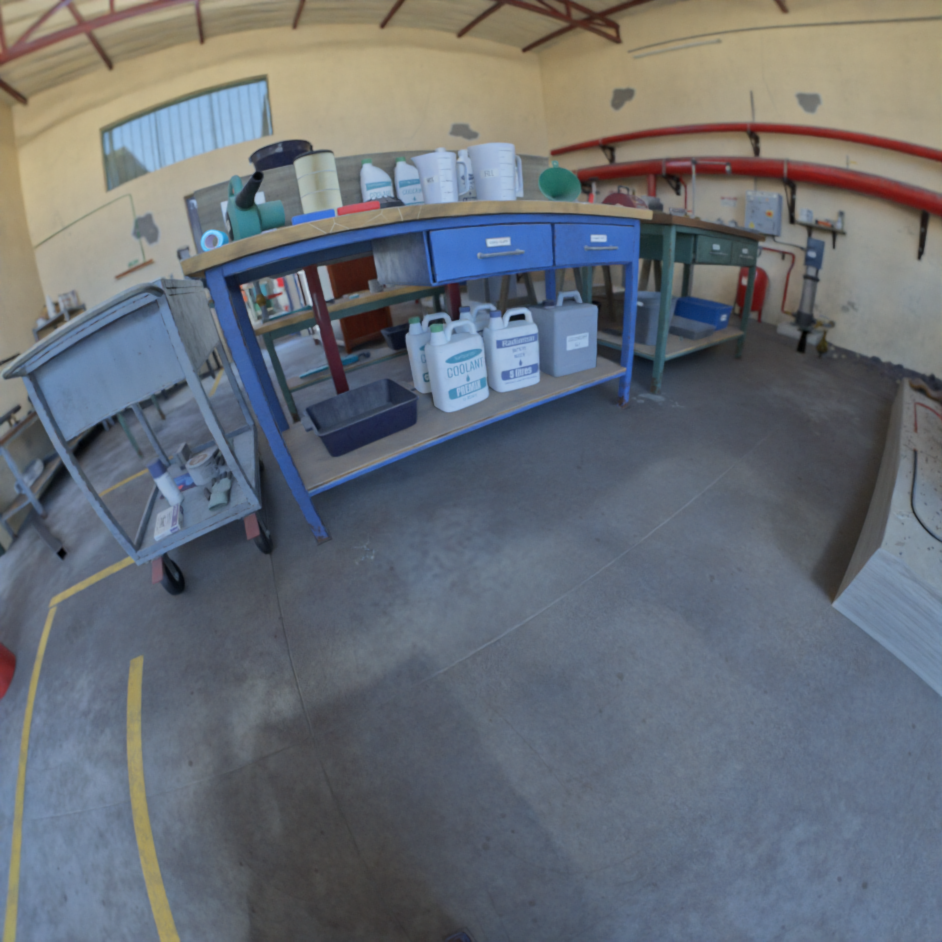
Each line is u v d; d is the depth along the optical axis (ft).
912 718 1.153
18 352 4.882
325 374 5.974
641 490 3.657
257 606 2.869
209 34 4.016
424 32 7.893
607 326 9.232
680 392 5.517
